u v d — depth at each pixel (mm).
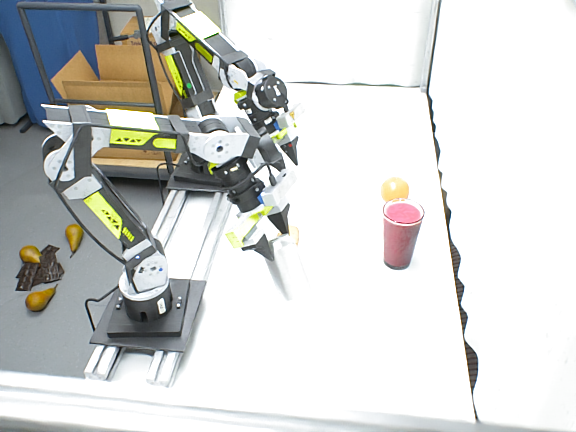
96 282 2289
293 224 1428
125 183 2831
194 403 215
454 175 1411
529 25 877
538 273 759
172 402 216
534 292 774
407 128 1785
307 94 1986
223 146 953
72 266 2367
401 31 1911
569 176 671
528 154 845
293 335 1150
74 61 2682
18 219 2626
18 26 2853
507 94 984
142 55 2755
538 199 752
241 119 1007
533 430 203
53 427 212
